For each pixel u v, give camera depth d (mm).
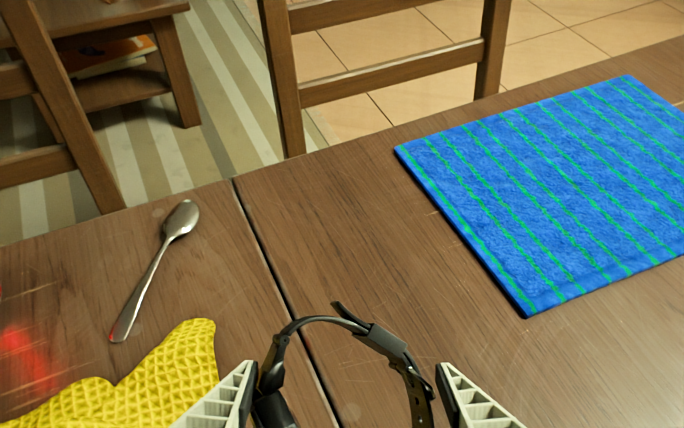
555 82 594
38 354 391
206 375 359
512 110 555
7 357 390
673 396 360
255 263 439
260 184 500
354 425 351
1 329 405
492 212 463
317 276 429
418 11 2238
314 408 359
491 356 380
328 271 432
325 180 501
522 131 533
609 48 2014
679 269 426
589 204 467
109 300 419
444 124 551
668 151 508
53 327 405
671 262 431
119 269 439
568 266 424
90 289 427
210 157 1662
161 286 427
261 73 1958
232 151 1678
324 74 1956
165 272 436
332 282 425
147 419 346
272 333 396
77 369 382
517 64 1965
